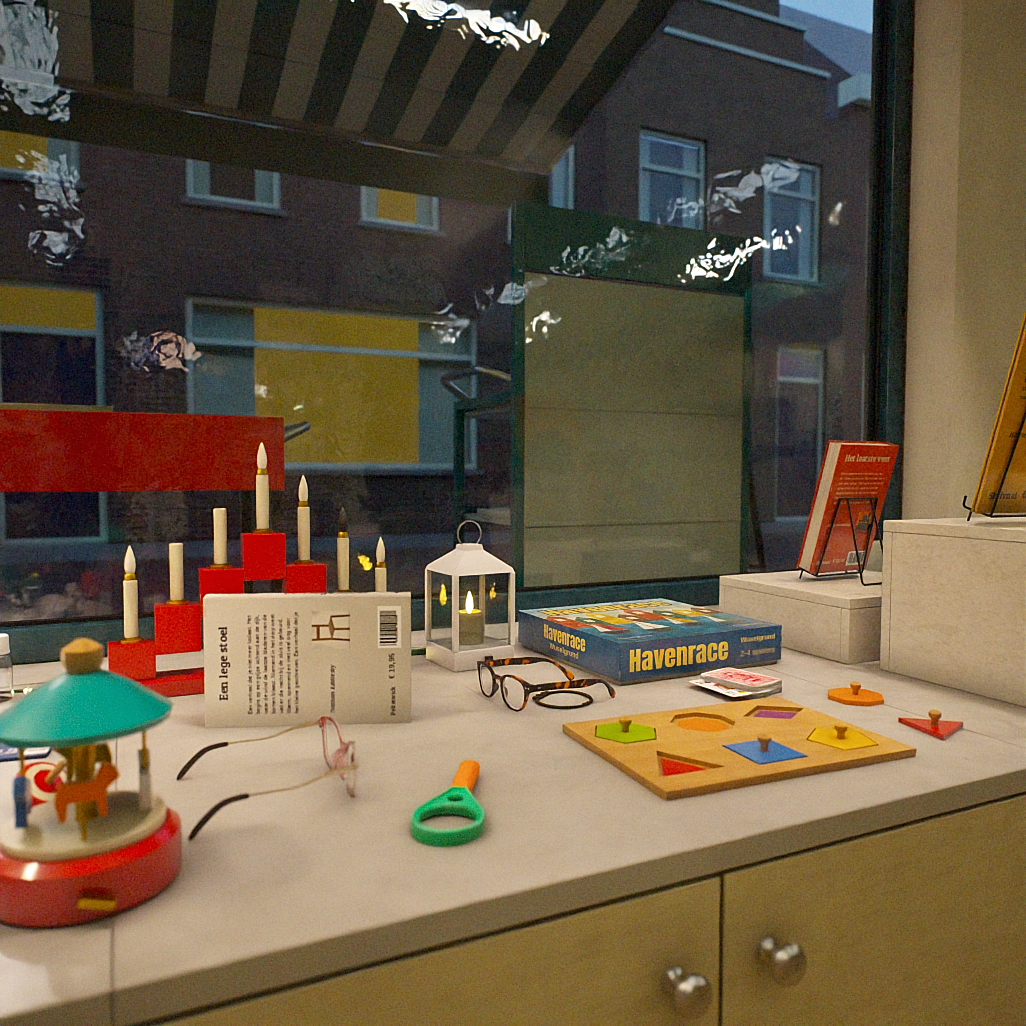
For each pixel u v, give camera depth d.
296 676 0.938
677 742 0.860
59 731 0.525
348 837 0.656
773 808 0.714
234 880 0.587
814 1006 0.704
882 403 2.002
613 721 0.931
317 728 0.932
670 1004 0.636
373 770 0.802
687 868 0.637
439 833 0.639
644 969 0.624
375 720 0.949
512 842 0.648
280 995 0.506
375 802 0.725
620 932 0.613
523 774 0.793
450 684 1.125
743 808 0.714
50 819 0.577
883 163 1.980
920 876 0.755
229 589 1.096
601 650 1.151
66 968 0.483
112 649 1.039
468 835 0.646
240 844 0.643
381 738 0.898
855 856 0.717
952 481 1.910
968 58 1.868
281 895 0.566
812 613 1.308
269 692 0.936
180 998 0.480
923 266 1.955
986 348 1.940
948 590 1.114
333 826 0.676
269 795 0.740
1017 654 1.029
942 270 1.911
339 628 0.940
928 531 1.139
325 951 0.516
